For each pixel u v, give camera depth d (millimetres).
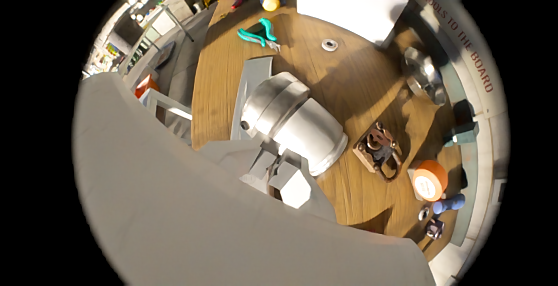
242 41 230
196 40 1358
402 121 193
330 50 214
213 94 214
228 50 228
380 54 214
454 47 98
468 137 99
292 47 221
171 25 1438
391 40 221
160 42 1536
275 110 103
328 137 111
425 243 147
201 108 212
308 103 115
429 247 141
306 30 227
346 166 188
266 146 63
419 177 148
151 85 835
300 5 205
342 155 191
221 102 211
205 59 230
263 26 235
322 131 110
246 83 198
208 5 1564
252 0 263
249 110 107
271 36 213
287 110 103
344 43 219
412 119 192
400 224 166
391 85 203
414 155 183
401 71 207
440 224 120
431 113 191
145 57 1534
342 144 117
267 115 104
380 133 146
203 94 216
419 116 192
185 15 1403
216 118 207
